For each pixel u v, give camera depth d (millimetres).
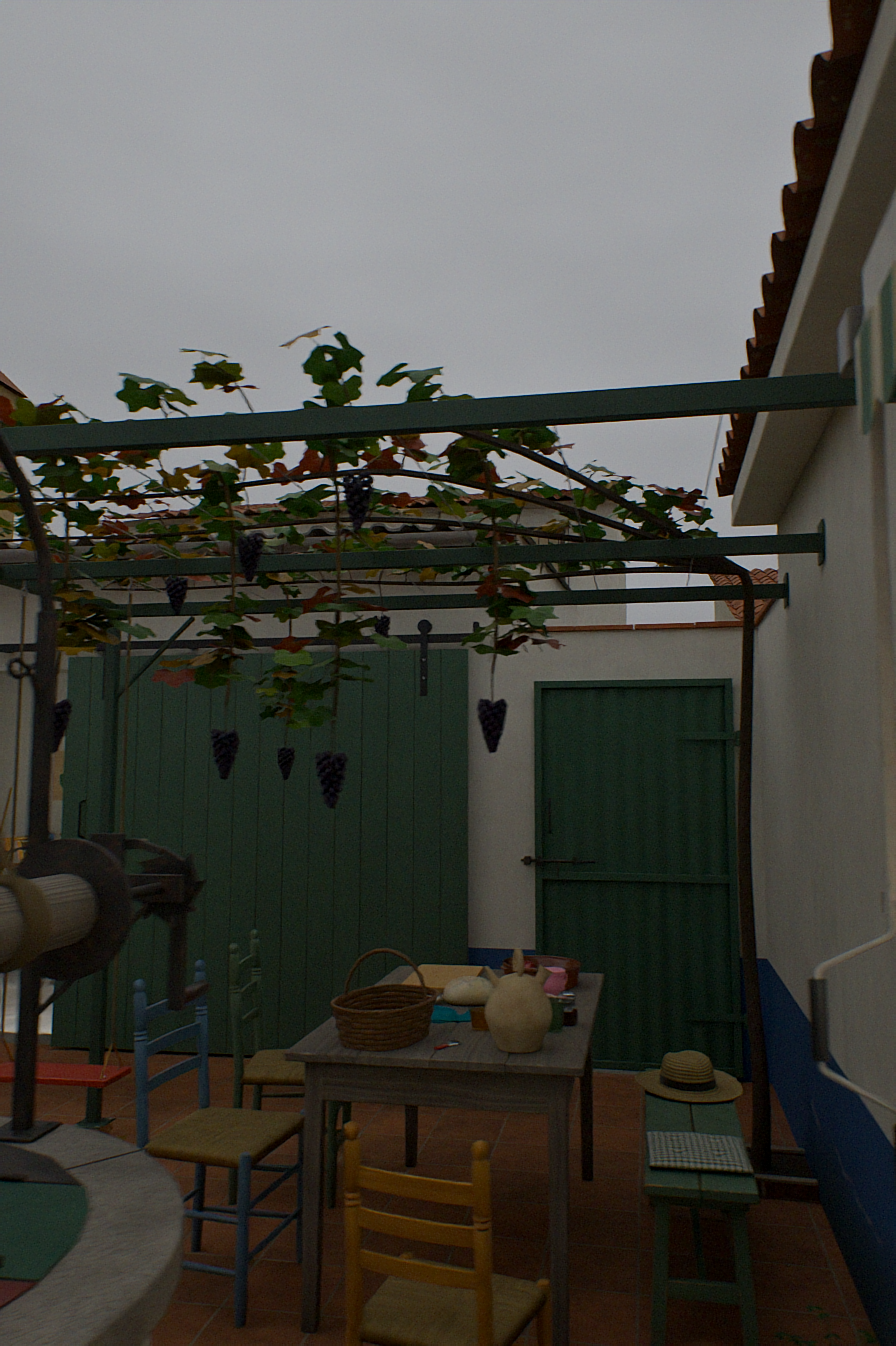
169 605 4858
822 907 3625
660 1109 3455
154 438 2384
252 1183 3993
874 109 1804
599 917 5546
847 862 3149
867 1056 2930
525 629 2752
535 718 5692
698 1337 2924
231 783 5922
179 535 3612
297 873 5797
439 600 4617
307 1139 2982
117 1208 1607
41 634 2027
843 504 3120
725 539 3520
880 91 1759
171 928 2016
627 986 5496
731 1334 2942
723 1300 2846
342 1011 2978
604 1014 5502
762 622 5316
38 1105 4960
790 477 3935
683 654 5622
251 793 5893
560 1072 2822
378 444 3026
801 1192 3860
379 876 5708
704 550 3530
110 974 5944
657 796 5549
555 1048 3011
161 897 1938
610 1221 3662
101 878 1627
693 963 5446
